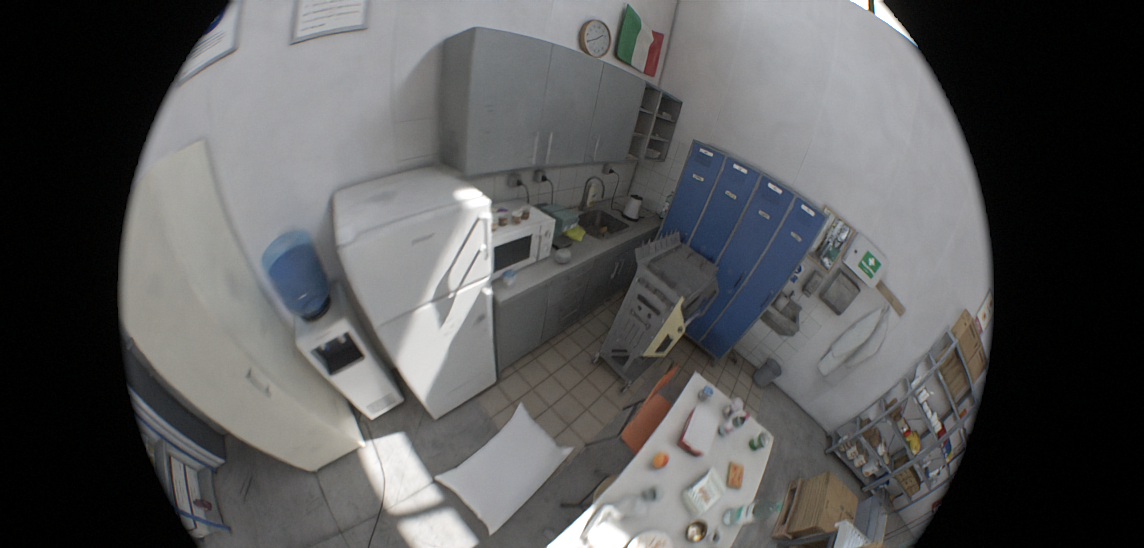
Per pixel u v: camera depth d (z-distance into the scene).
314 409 0.847
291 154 0.576
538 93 0.956
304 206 0.750
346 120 0.687
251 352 0.491
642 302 1.707
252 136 0.376
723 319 2.000
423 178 0.987
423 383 1.201
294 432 0.736
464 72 0.726
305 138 0.589
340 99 0.605
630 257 2.330
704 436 0.938
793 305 1.781
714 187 1.634
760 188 1.366
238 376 0.427
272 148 0.487
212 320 0.300
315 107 0.542
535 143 1.101
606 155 1.576
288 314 0.900
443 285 0.952
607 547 0.633
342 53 0.467
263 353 0.581
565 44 1.102
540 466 1.327
